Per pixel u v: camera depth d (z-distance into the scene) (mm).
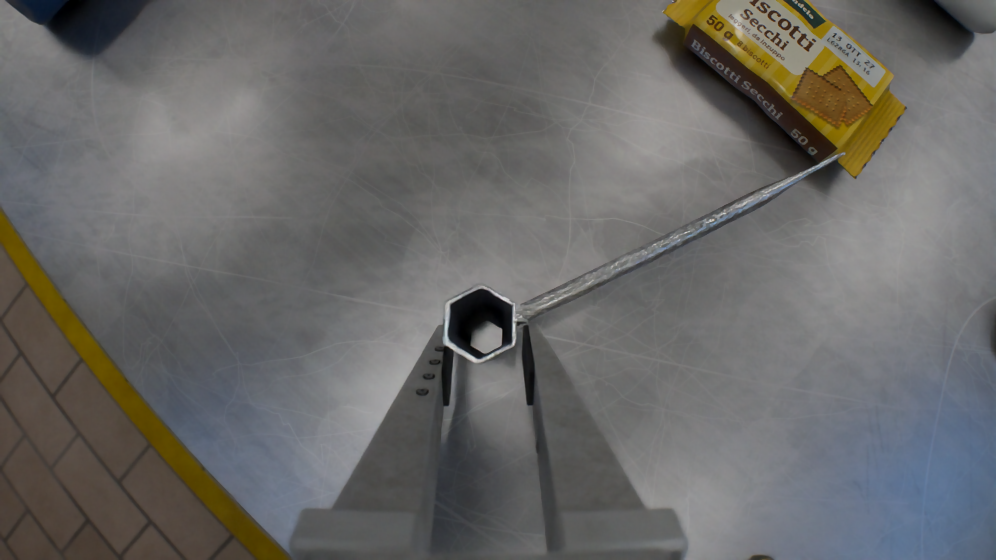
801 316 236
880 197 243
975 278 230
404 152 267
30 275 1204
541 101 266
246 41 288
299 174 269
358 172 266
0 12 316
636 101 262
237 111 279
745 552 217
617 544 103
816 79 230
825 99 228
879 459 219
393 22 282
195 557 1045
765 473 224
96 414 1122
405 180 264
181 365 255
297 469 241
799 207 246
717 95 260
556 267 250
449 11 280
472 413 240
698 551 220
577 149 260
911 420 221
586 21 273
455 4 281
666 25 269
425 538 129
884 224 240
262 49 286
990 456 212
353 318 253
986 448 213
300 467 241
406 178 264
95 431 1115
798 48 235
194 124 280
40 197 281
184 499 1071
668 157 256
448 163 264
